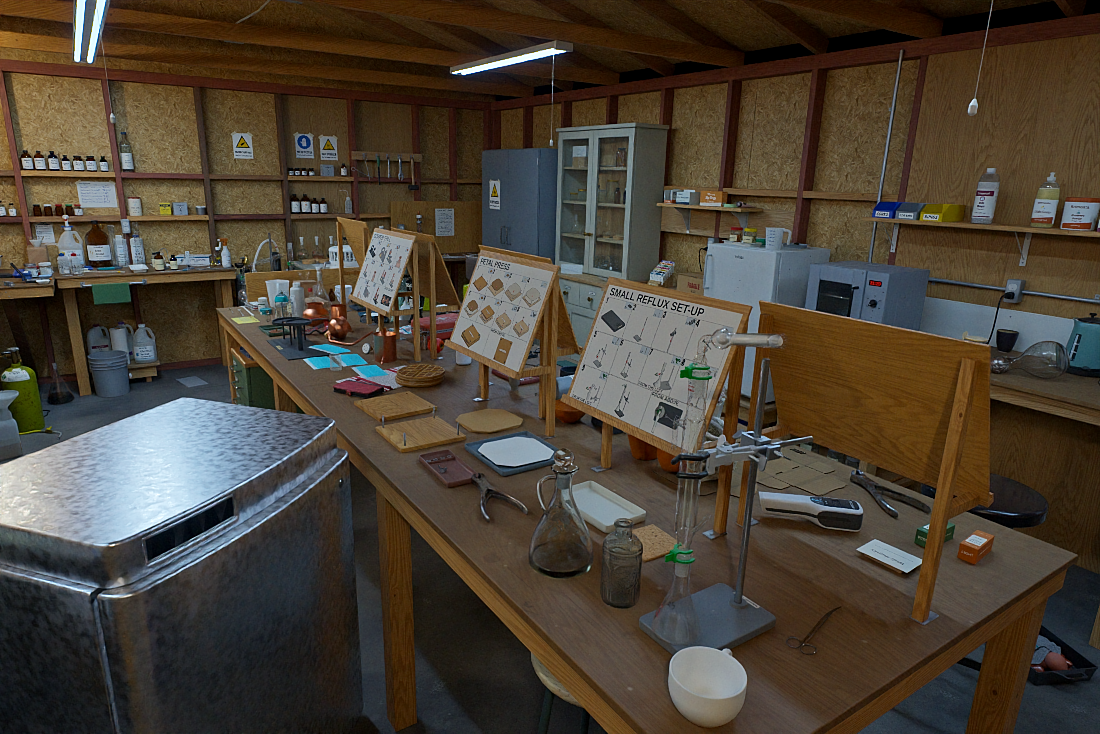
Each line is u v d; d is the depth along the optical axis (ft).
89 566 4.058
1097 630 8.223
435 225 21.888
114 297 15.717
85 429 14.318
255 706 5.094
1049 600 9.194
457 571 4.802
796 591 4.238
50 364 17.147
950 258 10.953
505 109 21.595
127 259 17.258
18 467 4.997
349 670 6.454
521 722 6.931
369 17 17.503
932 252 11.173
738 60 13.972
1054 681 7.629
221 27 12.284
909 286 10.318
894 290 10.115
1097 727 7.046
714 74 14.384
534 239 18.219
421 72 20.800
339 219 11.884
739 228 12.664
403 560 6.334
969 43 10.316
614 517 5.078
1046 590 4.643
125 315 18.041
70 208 16.844
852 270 10.381
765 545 4.764
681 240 16.215
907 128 11.526
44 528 4.171
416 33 18.251
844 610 4.062
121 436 5.614
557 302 6.291
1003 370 8.941
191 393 16.755
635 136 15.259
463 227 22.447
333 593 5.998
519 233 18.801
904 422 4.149
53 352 17.313
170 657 4.346
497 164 19.282
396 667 6.584
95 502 4.507
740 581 3.928
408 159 20.860
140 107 17.133
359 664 6.703
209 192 18.173
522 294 6.483
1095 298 9.437
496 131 22.164
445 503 5.259
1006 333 10.067
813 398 4.676
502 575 4.332
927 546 3.859
